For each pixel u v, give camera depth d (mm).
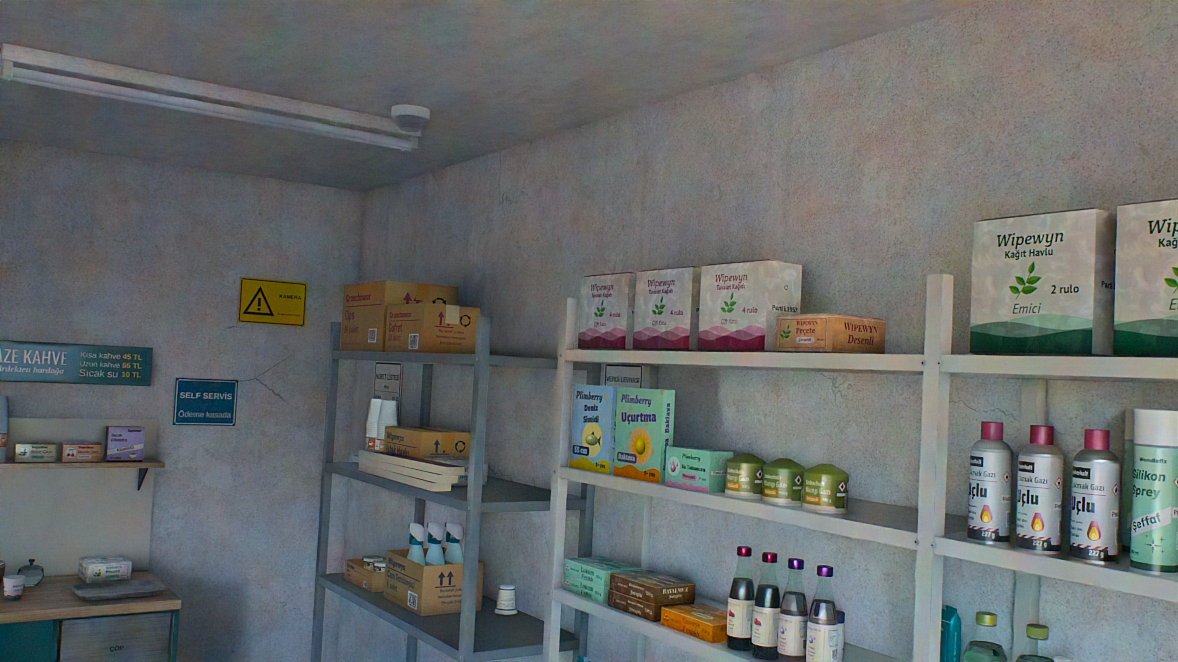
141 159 4310
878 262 2316
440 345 3338
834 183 2439
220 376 4484
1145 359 1494
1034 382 1949
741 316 2231
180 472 4389
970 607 2068
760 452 2585
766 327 2178
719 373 2730
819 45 2453
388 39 2571
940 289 1790
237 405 4524
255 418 4568
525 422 3527
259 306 4573
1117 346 1549
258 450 4574
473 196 3950
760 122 2662
